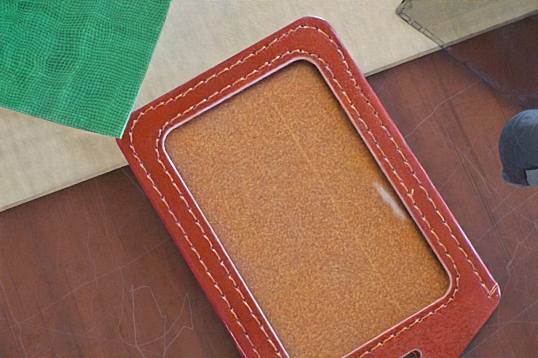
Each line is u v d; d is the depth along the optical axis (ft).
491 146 1.452
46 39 1.461
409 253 1.414
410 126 1.457
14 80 1.449
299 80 1.451
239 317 1.388
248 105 1.444
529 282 1.416
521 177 1.212
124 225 1.428
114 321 1.404
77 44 1.459
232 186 1.425
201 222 1.408
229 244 1.412
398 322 1.398
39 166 1.431
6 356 1.394
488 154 1.450
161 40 1.466
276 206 1.421
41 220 1.429
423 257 1.413
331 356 1.390
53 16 1.467
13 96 1.444
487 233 1.429
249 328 1.386
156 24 1.456
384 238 1.416
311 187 1.426
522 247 1.425
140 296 1.410
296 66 1.454
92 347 1.397
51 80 1.449
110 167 1.433
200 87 1.439
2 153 1.434
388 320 1.399
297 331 1.394
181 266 1.418
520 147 1.199
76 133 1.440
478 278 1.402
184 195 1.414
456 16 1.472
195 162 1.429
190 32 1.468
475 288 1.399
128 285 1.413
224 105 1.443
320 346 1.392
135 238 1.425
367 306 1.401
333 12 1.475
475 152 1.450
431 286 1.407
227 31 1.469
